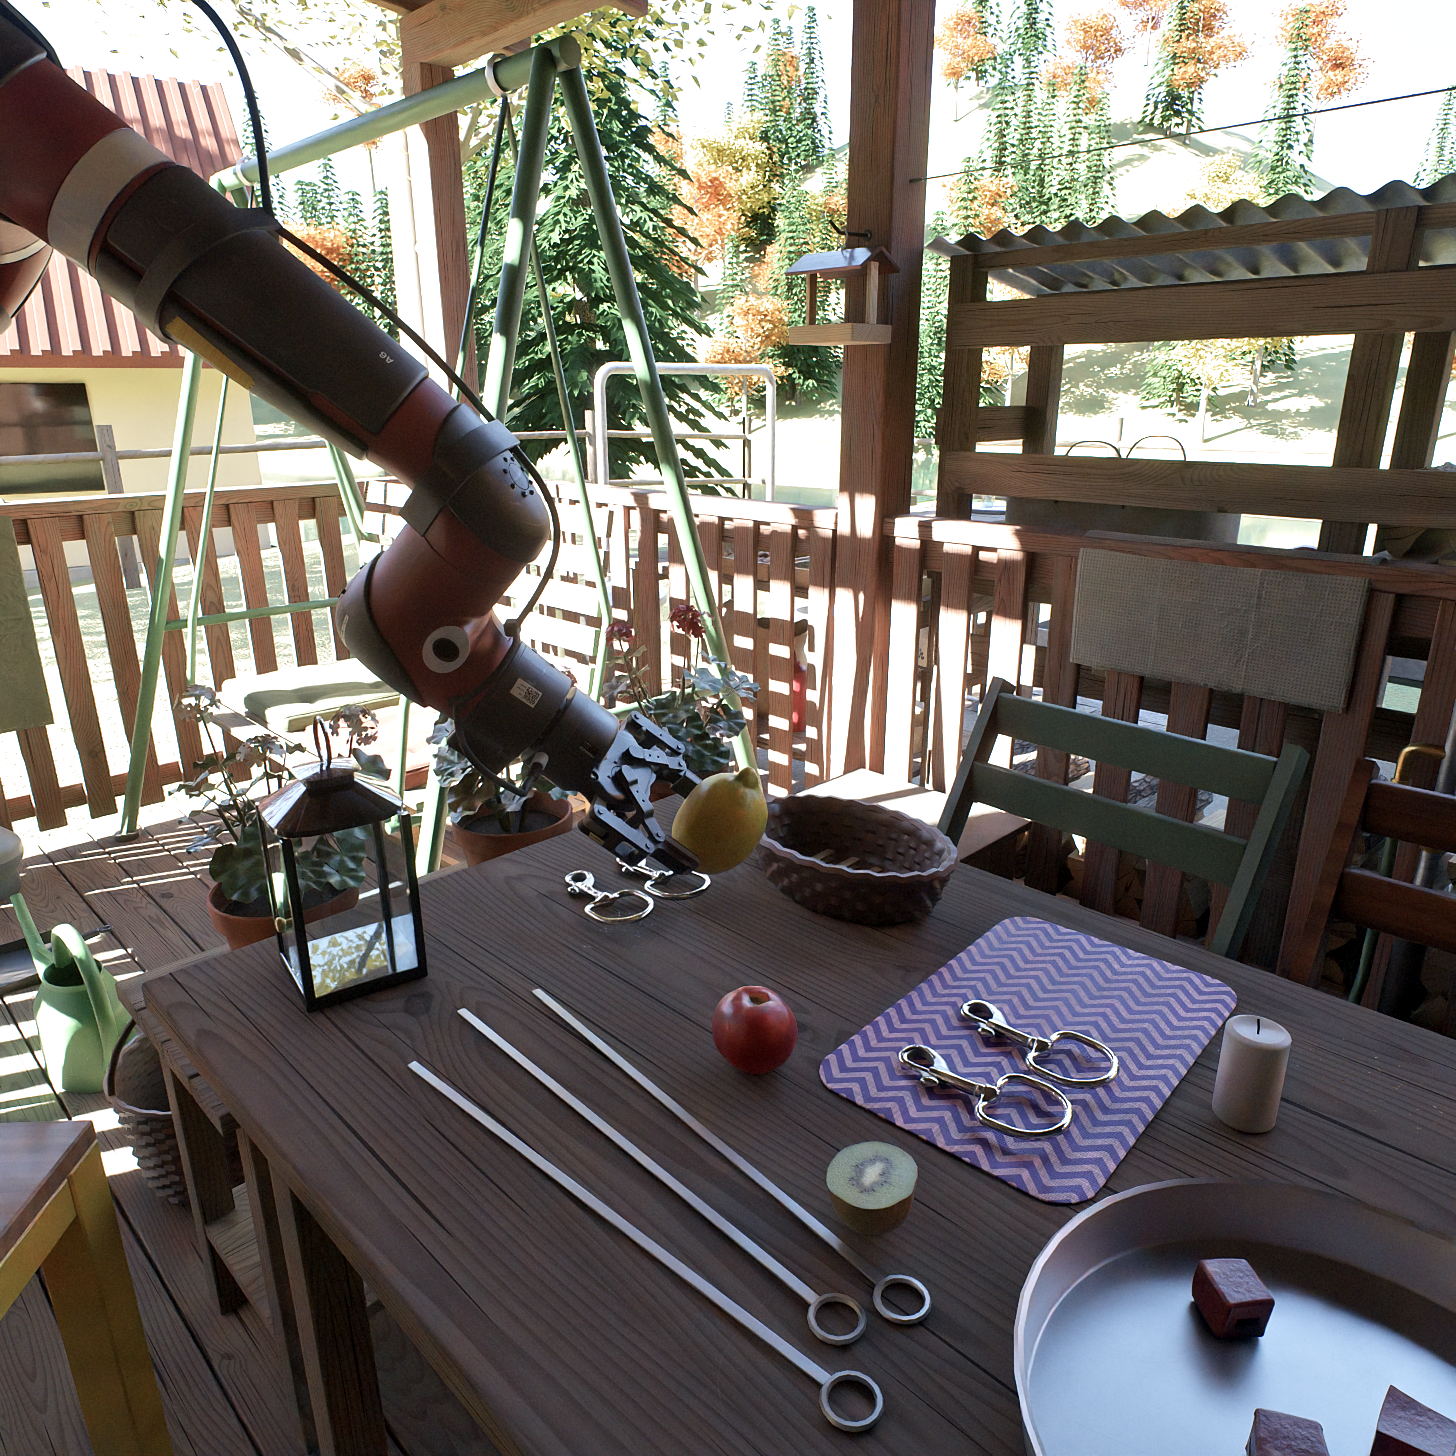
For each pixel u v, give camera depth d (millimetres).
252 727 2525
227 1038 806
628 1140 694
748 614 2664
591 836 812
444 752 1379
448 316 3347
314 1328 960
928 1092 737
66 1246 685
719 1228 618
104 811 2974
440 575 721
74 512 2753
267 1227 1135
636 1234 613
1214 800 3208
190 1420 1289
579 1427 502
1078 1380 521
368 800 832
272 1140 697
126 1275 731
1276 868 1969
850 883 944
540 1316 562
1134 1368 527
